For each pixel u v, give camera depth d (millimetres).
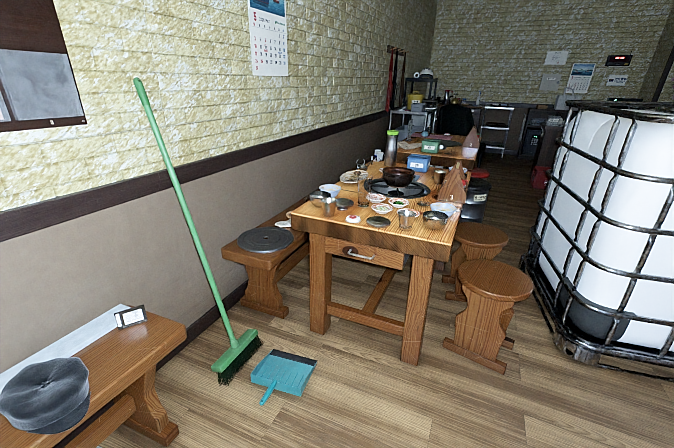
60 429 892
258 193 2105
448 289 2289
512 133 6311
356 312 1741
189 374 1595
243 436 1335
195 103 1541
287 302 2105
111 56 1184
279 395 1503
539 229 2342
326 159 2936
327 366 1657
